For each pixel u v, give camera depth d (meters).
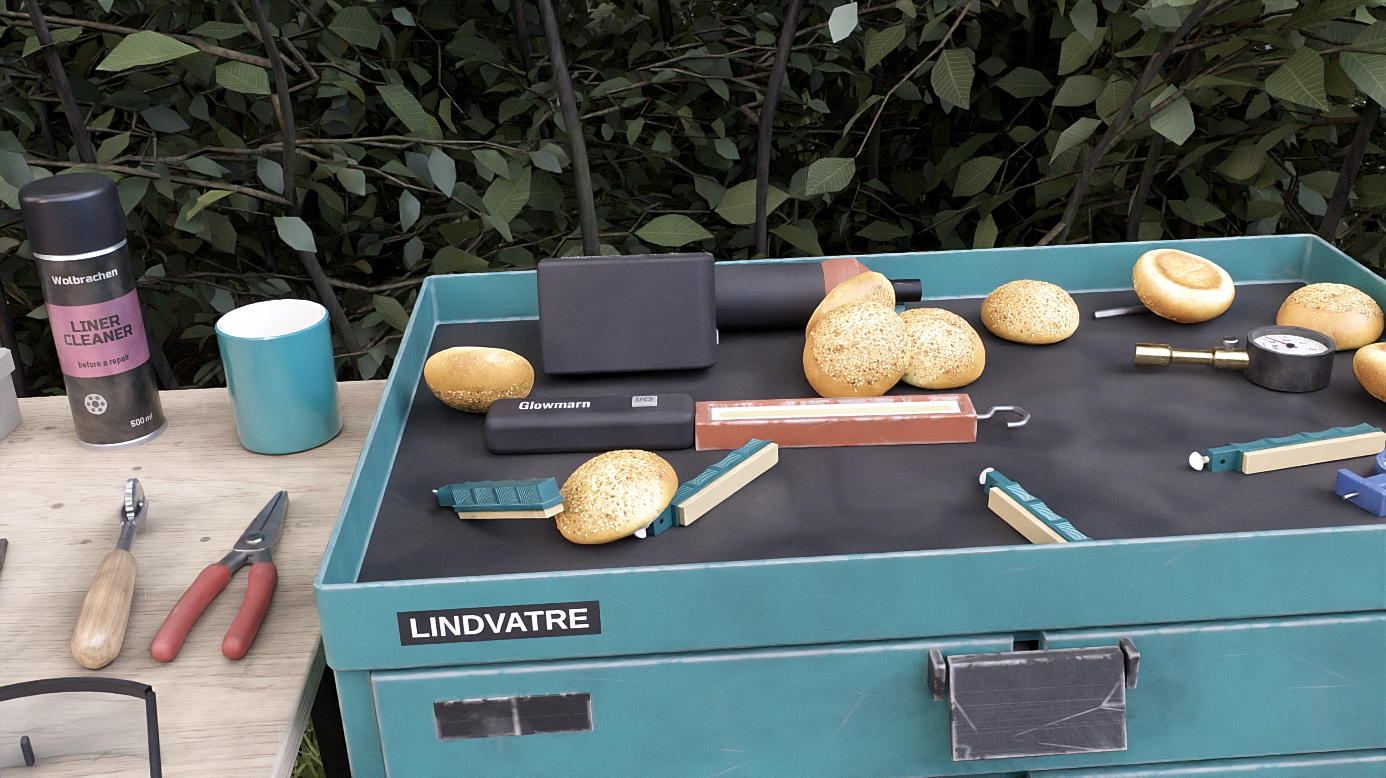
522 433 0.875
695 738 0.724
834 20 1.395
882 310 0.939
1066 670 0.701
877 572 0.689
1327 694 0.738
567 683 0.705
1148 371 0.978
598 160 2.333
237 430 1.039
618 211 2.343
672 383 0.983
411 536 0.795
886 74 2.295
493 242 2.400
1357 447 0.846
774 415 0.888
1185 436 0.883
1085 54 2.025
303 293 2.676
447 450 0.895
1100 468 0.847
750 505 0.817
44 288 1.001
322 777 1.738
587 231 1.692
